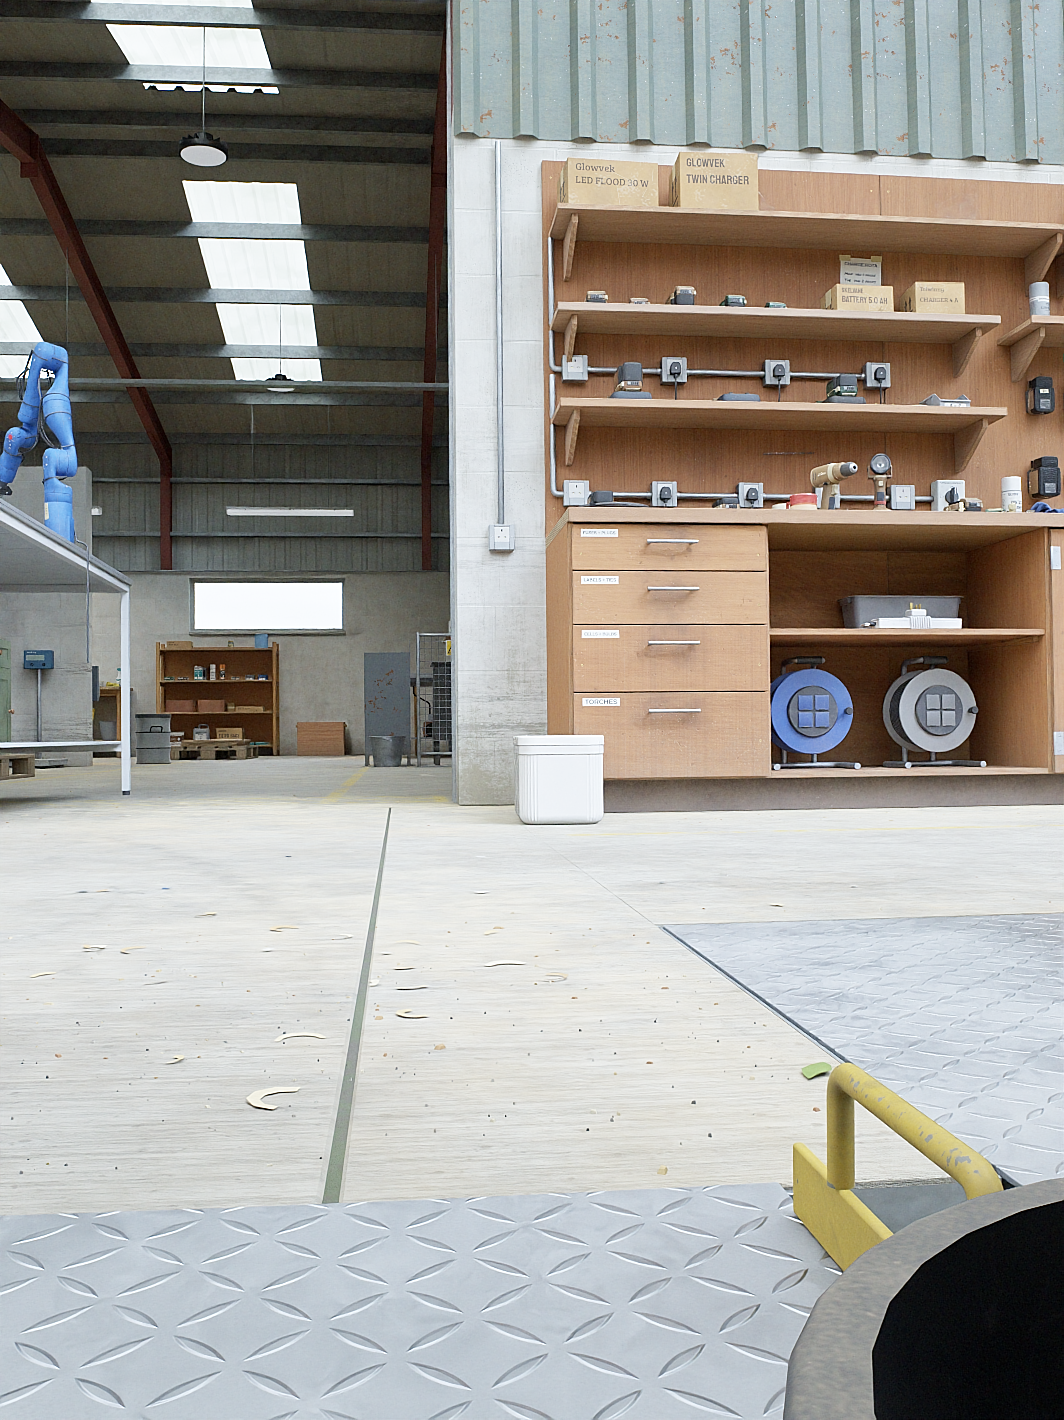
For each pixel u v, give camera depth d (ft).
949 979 3.887
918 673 13.524
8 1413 1.382
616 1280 1.726
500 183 13.876
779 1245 1.837
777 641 13.284
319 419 52.027
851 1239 1.701
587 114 13.942
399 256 40.395
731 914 5.372
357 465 54.167
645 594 12.123
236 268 40.797
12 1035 3.270
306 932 4.985
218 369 47.513
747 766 12.204
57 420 14.170
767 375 14.002
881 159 14.412
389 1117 2.555
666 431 14.039
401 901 5.906
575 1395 1.421
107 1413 1.384
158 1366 1.491
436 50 28.085
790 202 14.224
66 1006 3.626
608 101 14.076
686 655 12.156
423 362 47.475
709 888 6.280
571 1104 2.635
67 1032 3.303
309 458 53.960
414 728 50.566
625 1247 1.839
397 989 3.854
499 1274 1.750
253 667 52.873
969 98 14.429
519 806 10.867
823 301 13.997
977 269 14.445
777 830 9.927
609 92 14.078
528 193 13.981
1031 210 14.525
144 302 42.622
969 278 14.433
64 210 36.490
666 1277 1.734
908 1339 0.570
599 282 13.984
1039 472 14.146
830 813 11.907
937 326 13.778
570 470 13.922
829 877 6.689
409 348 46.273
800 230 13.707
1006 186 14.497
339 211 37.889
